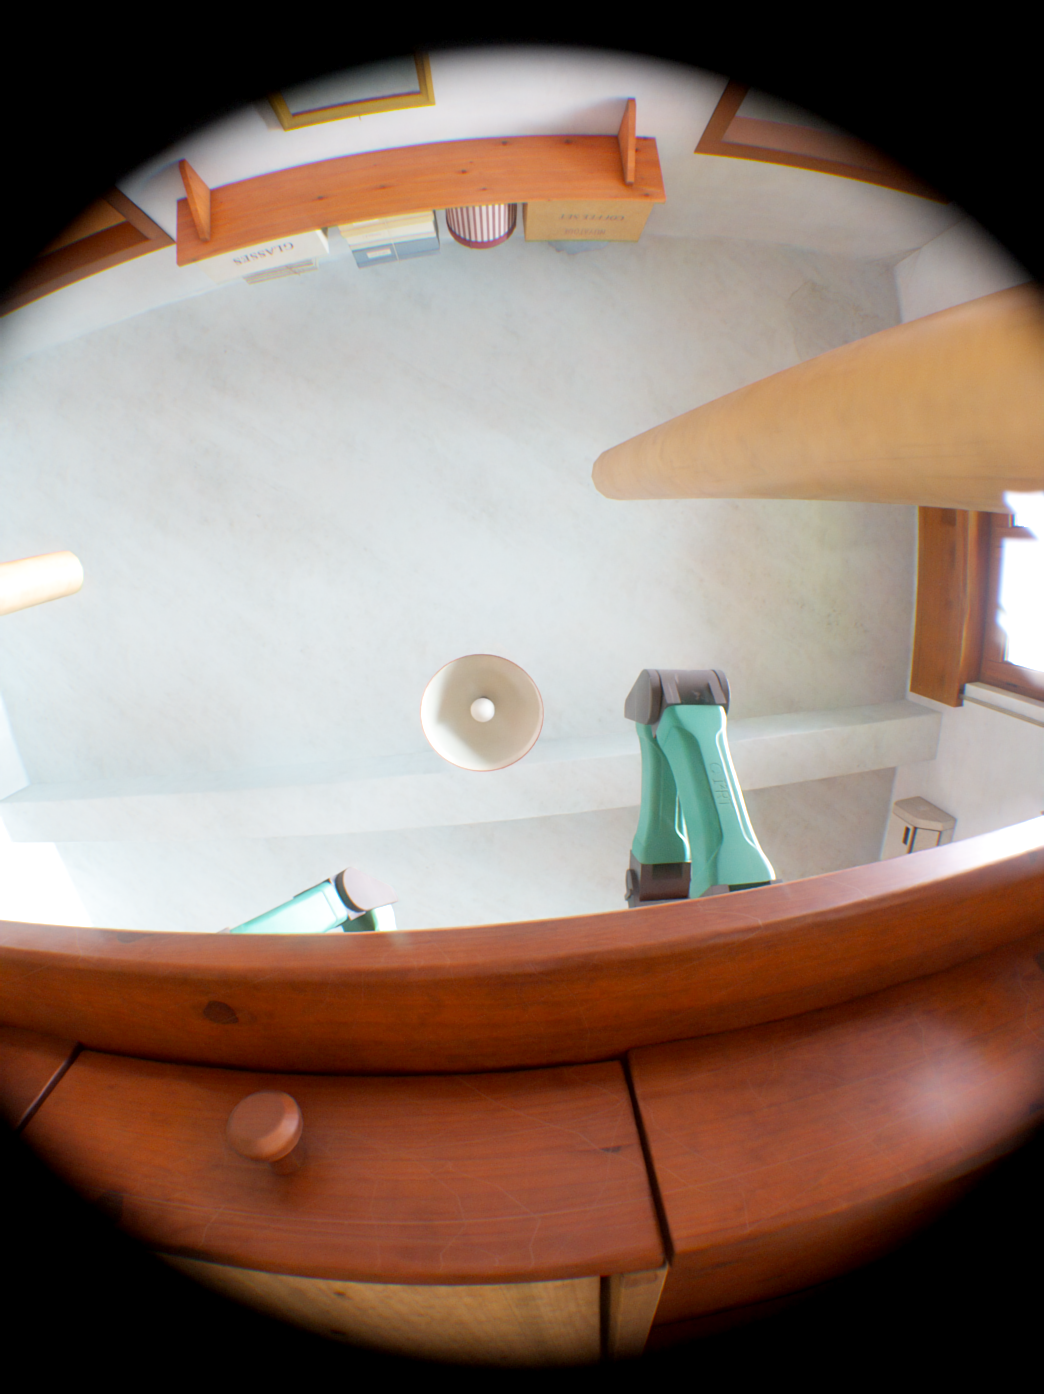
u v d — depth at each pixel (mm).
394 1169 159
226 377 1792
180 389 1787
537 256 1721
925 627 2084
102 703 2158
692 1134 163
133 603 2037
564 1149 165
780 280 1760
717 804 436
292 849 2418
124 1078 188
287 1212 138
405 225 1314
